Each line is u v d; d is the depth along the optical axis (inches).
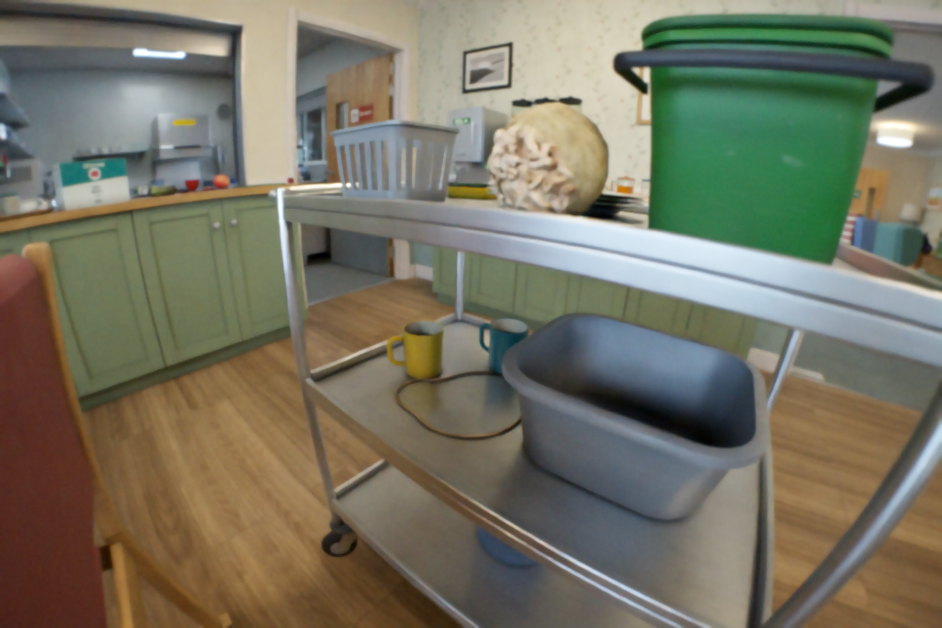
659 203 11.93
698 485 13.37
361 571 32.00
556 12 79.36
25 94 91.17
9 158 79.43
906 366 68.12
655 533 14.58
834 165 7.58
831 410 54.20
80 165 41.99
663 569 12.70
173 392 58.24
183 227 57.36
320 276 135.45
